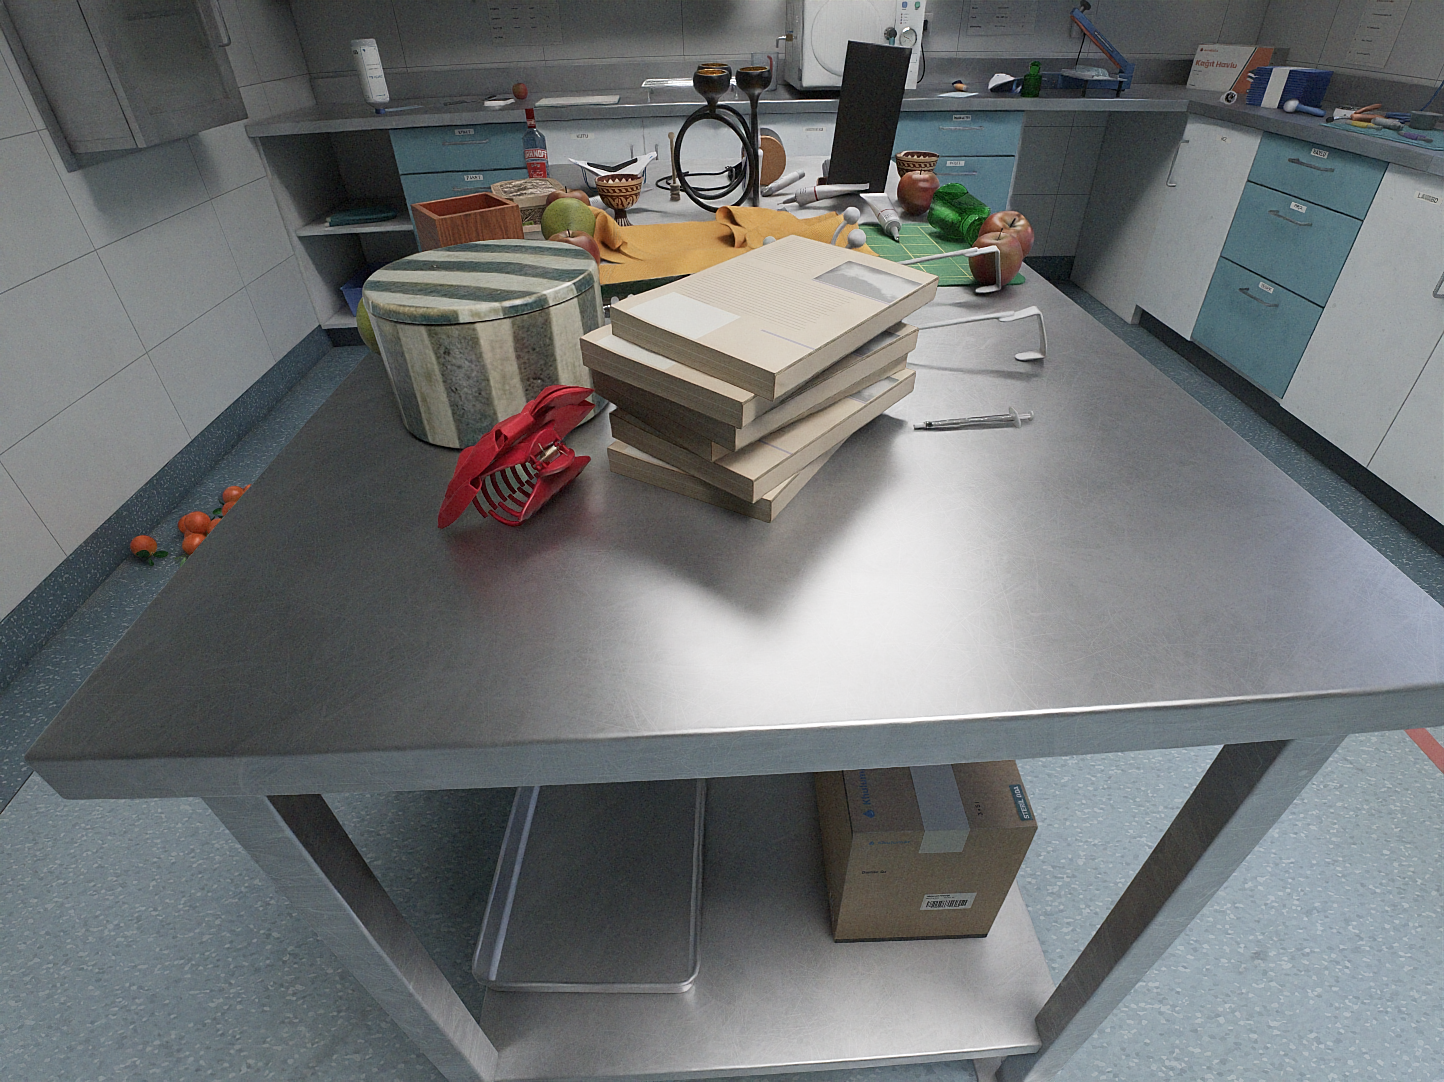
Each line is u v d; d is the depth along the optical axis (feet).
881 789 2.565
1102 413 1.984
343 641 1.323
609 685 1.229
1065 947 3.593
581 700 1.204
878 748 1.193
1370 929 3.583
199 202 7.462
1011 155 9.099
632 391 1.636
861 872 2.599
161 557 6.324
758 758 1.193
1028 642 1.290
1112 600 1.374
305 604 1.407
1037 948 2.929
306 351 9.524
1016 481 1.714
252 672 1.263
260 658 1.291
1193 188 8.722
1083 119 10.563
